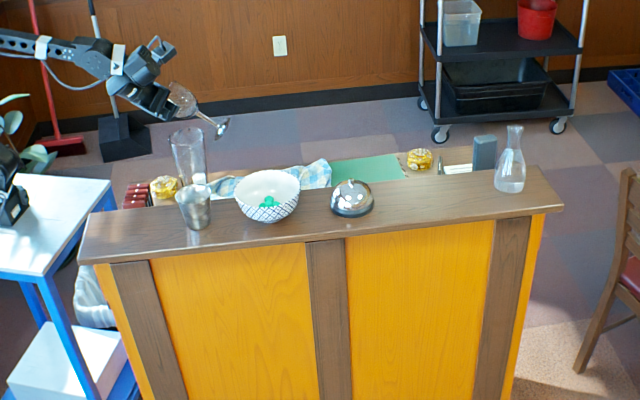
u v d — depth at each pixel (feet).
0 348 8.184
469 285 4.875
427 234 4.549
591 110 12.501
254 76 12.550
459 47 11.056
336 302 4.756
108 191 5.985
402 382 5.411
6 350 8.154
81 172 11.525
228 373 5.096
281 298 4.715
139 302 4.537
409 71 12.878
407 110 12.756
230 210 4.414
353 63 12.651
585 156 11.208
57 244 5.273
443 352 5.263
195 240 4.174
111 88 4.880
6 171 5.246
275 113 12.894
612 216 9.840
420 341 5.153
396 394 5.492
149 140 12.294
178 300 4.611
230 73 12.453
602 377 7.425
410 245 4.585
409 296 4.859
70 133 12.689
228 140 12.152
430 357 5.277
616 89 12.962
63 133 12.668
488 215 4.270
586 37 12.901
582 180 10.638
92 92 12.293
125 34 11.751
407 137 11.949
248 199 4.373
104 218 4.404
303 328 4.911
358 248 4.542
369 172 5.645
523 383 7.447
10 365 7.947
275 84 12.689
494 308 5.003
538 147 11.500
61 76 12.025
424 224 4.245
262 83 12.652
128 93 4.887
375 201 4.423
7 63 11.166
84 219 5.601
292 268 4.570
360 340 5.060
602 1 12.493
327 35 12.268
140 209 4.469
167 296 4.579
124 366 6.988
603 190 10.388
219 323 4.782
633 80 12.878
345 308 4.801
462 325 5.111
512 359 5.433
